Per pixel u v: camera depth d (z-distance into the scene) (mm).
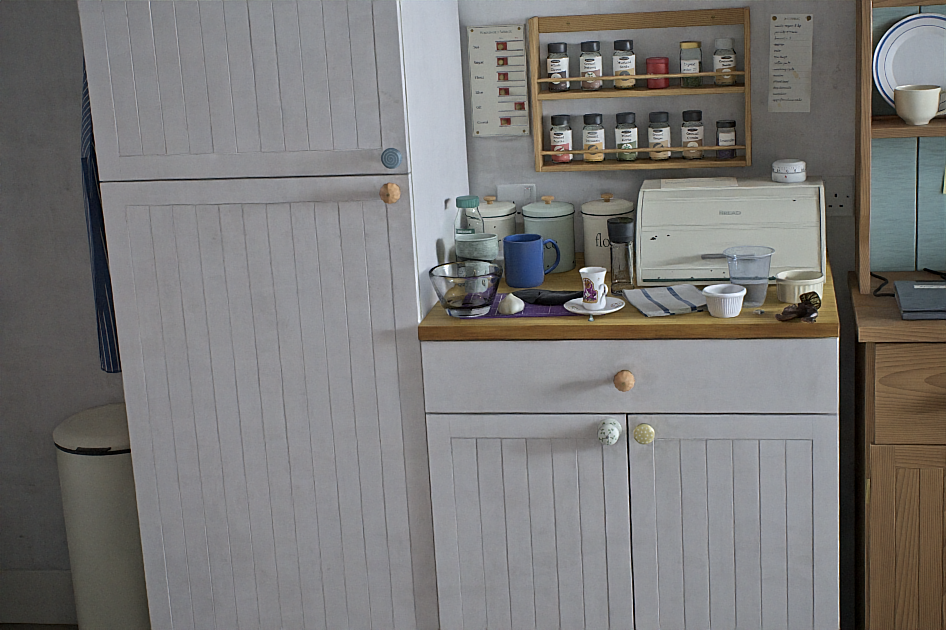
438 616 3139
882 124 3170
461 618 3120
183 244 3034
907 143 3299
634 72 3341
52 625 3953
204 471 3148
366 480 3092
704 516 2979
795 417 2900
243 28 2906
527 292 3150
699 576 3011
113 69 2969
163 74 2955
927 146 3293
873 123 3189
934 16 3218
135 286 3073
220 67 2932
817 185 3172
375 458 3077
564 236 3303
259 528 3159
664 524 2997
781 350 2872
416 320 2990
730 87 3282
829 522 2939
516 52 3405
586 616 3073
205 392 3104
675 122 3393
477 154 3487
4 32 3604
